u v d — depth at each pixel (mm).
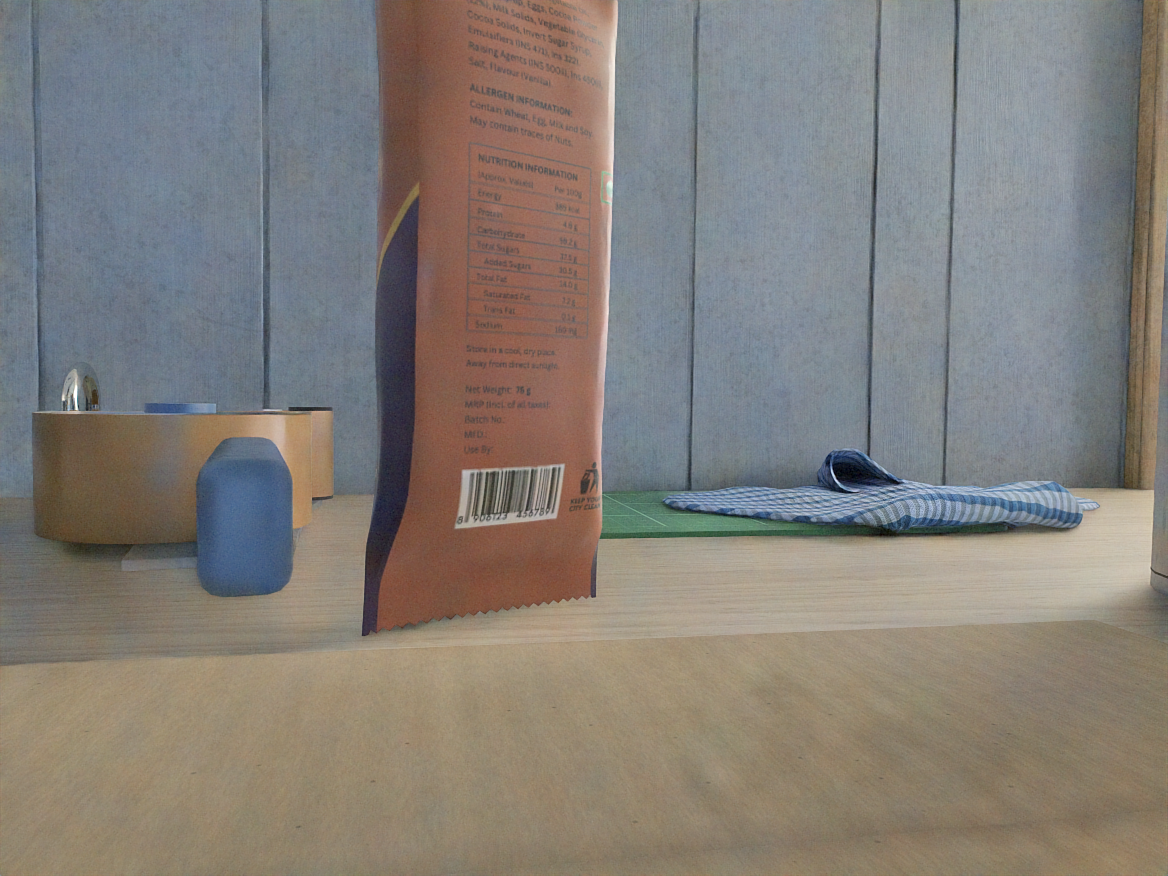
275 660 176
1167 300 284
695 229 594
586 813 112
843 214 614
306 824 108
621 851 103
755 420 609
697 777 123
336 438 556
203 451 329
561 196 231
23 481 523
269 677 165
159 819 109
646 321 591
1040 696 160
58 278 521
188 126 531
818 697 158
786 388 612
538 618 242
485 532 231
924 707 153
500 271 221
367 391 558
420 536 220
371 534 219
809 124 606
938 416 635
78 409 406
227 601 259
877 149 617
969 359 638
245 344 543
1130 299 661
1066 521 423
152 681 162
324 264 549
